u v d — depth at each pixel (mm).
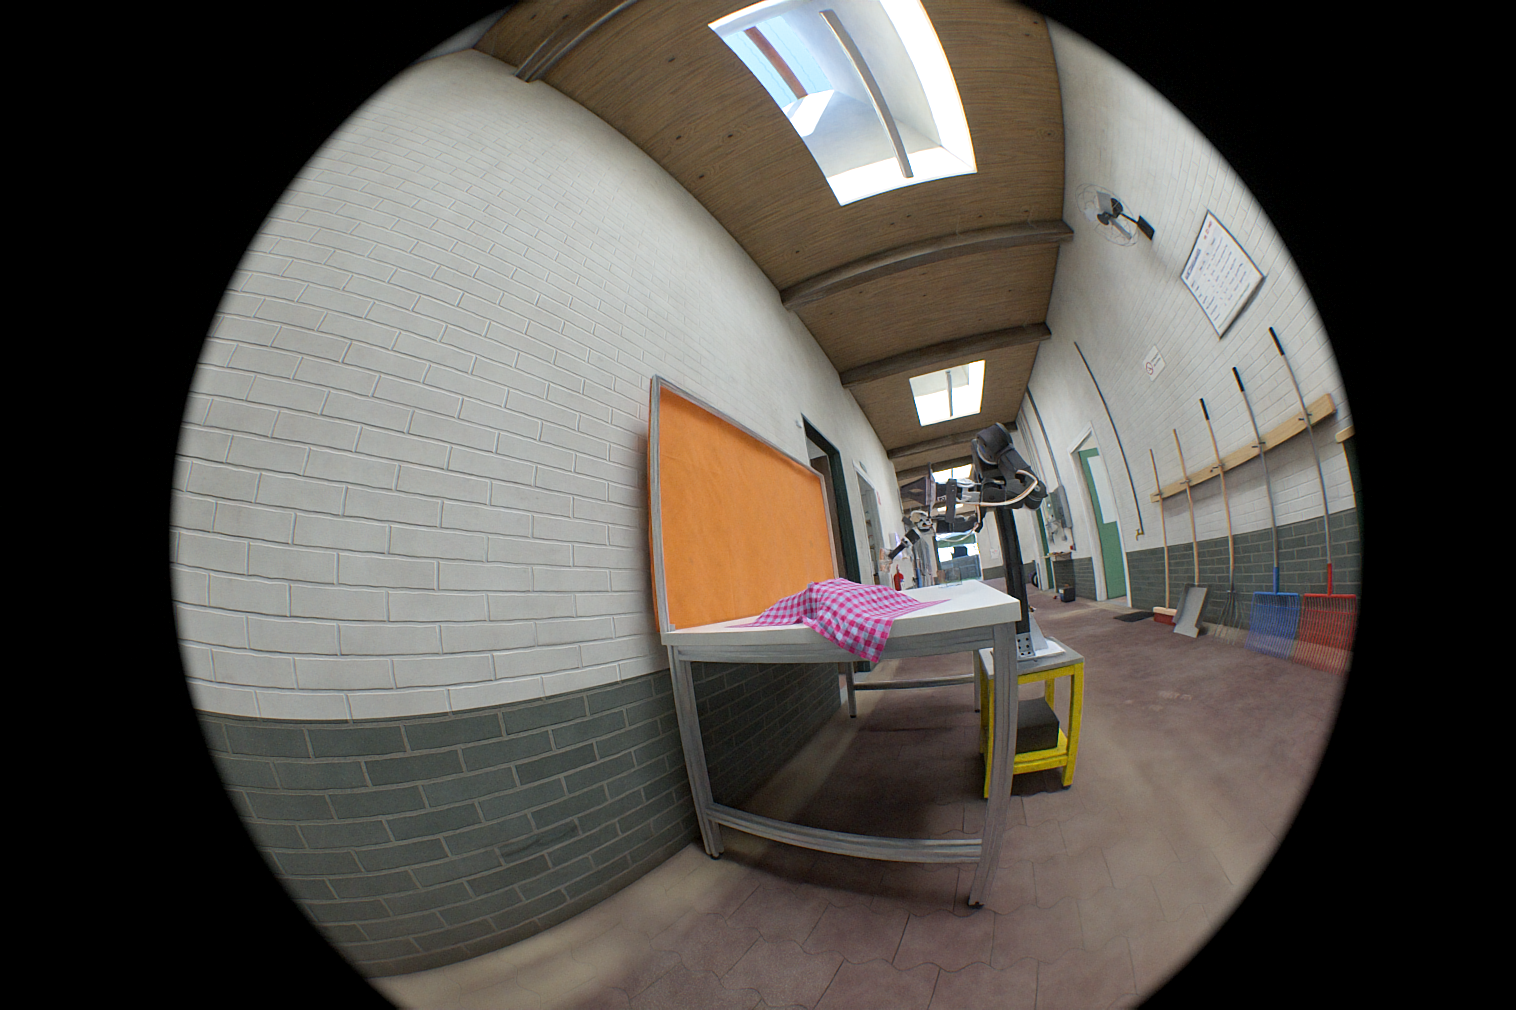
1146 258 668
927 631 514
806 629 628
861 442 4421
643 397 1033
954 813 742
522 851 392
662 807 761
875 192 1593
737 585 1179
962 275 2347
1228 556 744
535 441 679
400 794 236
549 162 571
